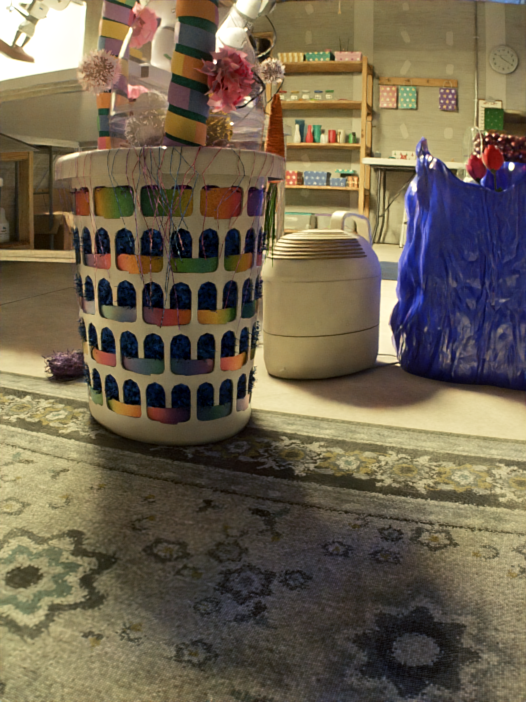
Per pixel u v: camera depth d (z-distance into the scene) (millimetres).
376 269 1279
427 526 673
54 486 743
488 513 698
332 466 837
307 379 1245
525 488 760
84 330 940
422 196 1215
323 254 1184
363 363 1284
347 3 5025
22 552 589
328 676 437
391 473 815
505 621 494
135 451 866
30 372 1233
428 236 1203
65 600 518
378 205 4870
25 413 995
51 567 568
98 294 869
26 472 776
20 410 1008
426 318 1240
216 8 725
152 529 657
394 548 628
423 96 5029
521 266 1133
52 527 645
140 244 805
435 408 1081
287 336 1202
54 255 1673
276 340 1217
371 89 5118
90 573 565
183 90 745
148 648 464
